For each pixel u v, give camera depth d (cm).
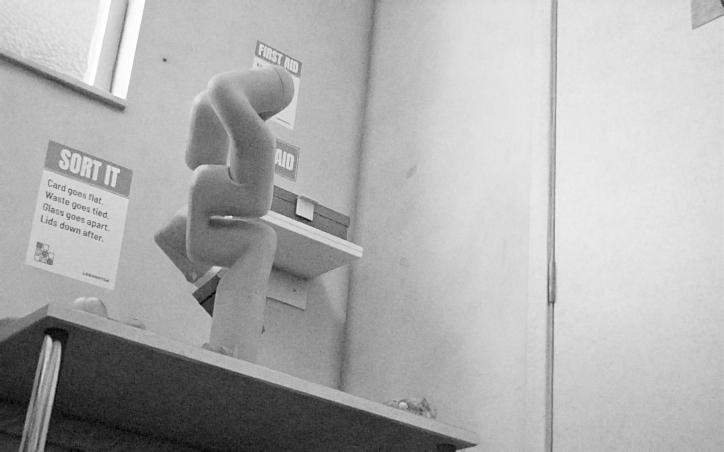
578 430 220.9
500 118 271.3
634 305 220.1
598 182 238.7
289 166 297.1
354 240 303.4
